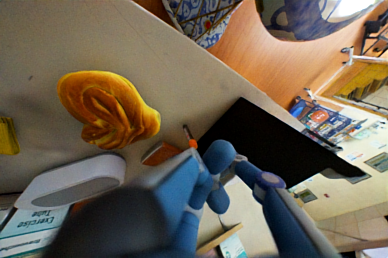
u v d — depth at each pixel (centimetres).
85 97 11.6
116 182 21.6
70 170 19.6
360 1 15.3
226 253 33.6
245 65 108.4
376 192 300.8
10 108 12.7
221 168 6.9
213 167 7.0
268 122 19.1
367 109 126.4
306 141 14.4
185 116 24.5
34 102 13.3
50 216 21.5
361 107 130.6
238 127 23.6
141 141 25.0
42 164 19.9
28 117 14.1
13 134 14.6
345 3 14.8
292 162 14.8
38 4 8.7
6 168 17.8
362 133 315.1
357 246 40.8
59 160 20.7
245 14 77.6
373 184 307.3
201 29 57.1
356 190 333.8
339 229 288.7
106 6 10.3
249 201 61.4
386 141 296.2
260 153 18.4
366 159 324.3
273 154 16.9
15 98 12.3
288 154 15.4
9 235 17.4
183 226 5.9
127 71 14.9
